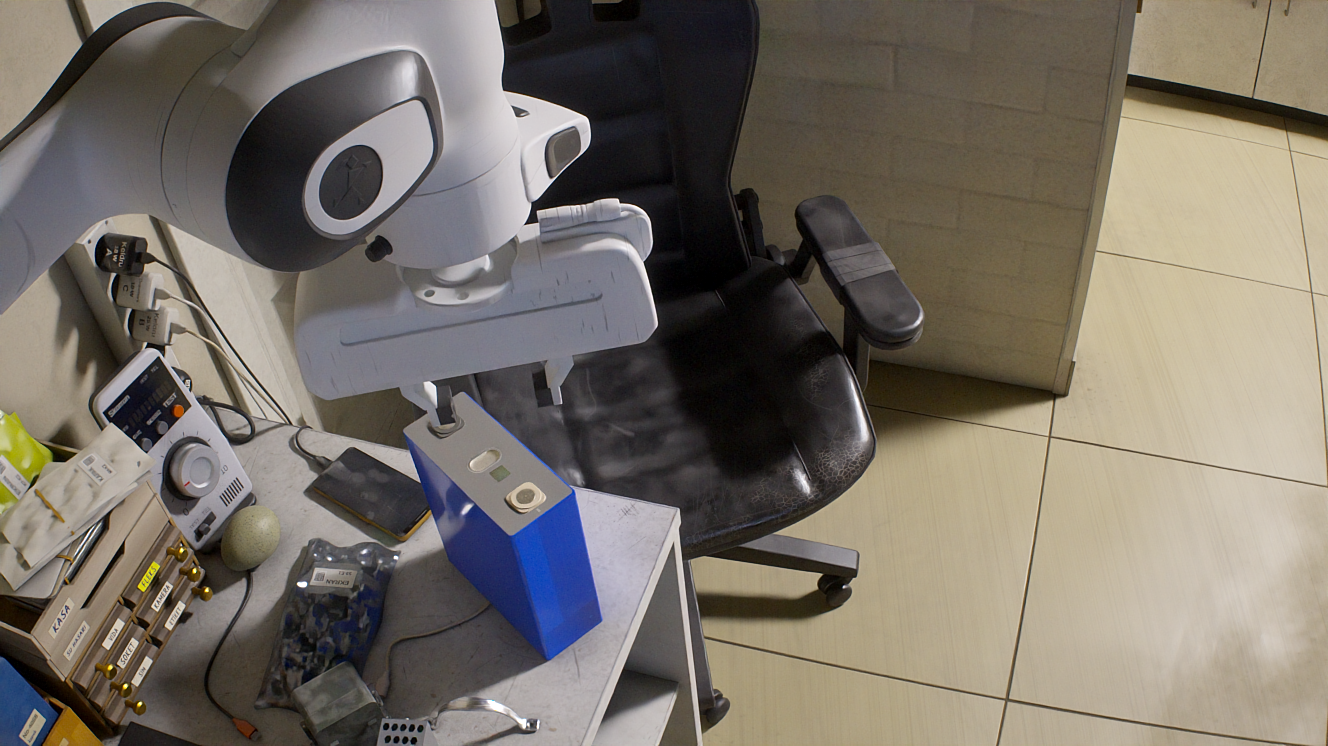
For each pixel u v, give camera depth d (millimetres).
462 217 568
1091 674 1894
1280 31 2717
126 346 1261
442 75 512
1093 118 1875
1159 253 2608
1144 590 1996
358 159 473
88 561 1059
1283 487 2112
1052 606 1998
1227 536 2052
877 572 2087
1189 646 1904
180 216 483
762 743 1876
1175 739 1785
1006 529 2122
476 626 1192
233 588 1246
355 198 482
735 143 1719
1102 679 1885
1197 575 2002
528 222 1758
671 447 1671
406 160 496
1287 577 1970
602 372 1794
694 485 1619
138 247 1171
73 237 512
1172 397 2302
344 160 468
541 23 1616
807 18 1927
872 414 2347
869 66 1954
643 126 1719
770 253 1903
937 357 2379
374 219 494
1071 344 2233
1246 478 2138
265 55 458
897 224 2176
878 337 1543
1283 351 2360
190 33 490
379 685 1142
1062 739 1818
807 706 1915
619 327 669
